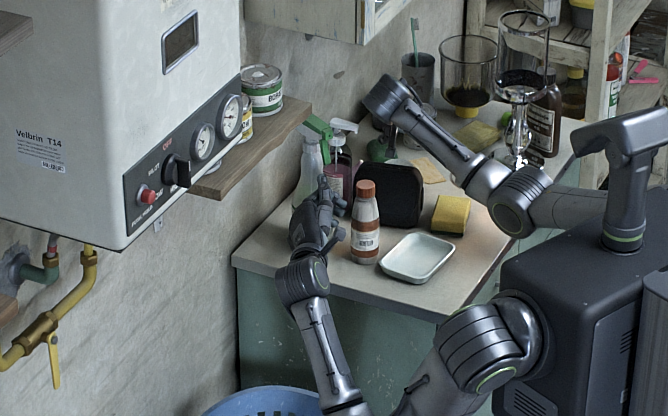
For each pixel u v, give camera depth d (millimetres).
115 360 2964
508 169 3199
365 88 3707
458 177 3210
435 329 3154
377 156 3519
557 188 3107
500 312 2557
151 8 2300
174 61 2398
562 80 4692
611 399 2625
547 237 3641
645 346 2522
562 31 4157
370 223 3191
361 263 3238
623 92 4680
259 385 3422
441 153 3220
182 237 3087
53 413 2809
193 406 3297
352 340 3255
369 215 3185
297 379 3368
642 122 2498
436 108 3747
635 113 2508
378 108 3246
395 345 3214
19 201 2427
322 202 3096
